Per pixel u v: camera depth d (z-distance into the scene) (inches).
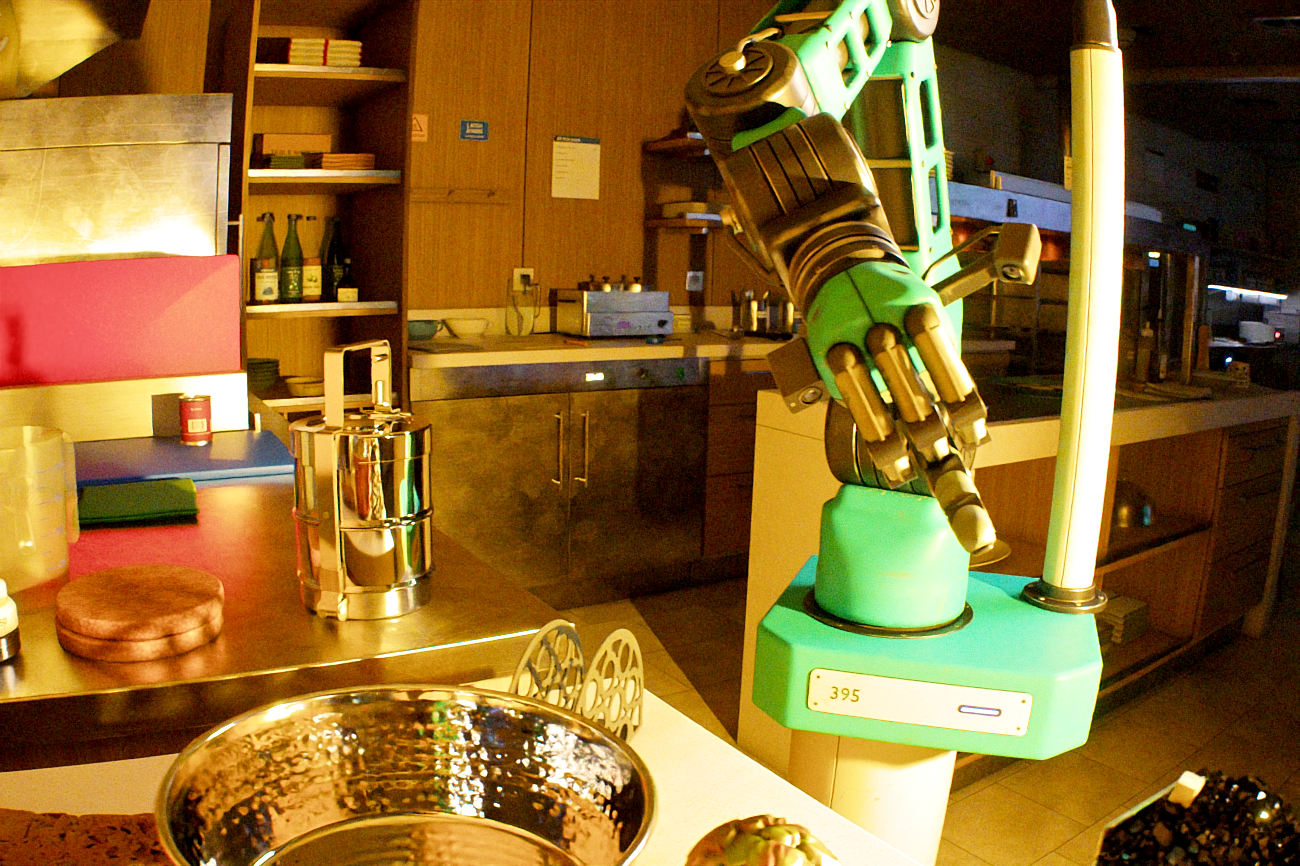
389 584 31.20
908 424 16.40
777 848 14.63
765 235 19.77
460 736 19.59
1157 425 89.50
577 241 153.23
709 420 140.44
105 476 46.81
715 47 160.55
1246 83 175.54
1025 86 206.34
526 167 146.44
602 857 17.40
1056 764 90.35
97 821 16.78
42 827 16.12
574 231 152.66
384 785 19.34
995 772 89.73
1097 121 31.83
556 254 151.70
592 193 152.99
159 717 24.92
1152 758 89.45
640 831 14.62
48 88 106.25
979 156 198.63
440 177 139.47
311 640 29.07
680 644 124.48
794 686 31.99
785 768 90.81
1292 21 126.09
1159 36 154.57
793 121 21.56
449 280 143.11
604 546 134.52
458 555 38.63
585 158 151.26
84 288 56.60
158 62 114.04
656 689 110.70
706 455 141.49
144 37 112.14
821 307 17.67
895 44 27.75
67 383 55.77
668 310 148.40
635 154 156.02
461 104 139.02
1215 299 273.76
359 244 129.38
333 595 30.44
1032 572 88.41
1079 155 32.63
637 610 136.56
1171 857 9.15
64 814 16.76
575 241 153.05
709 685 112.06
